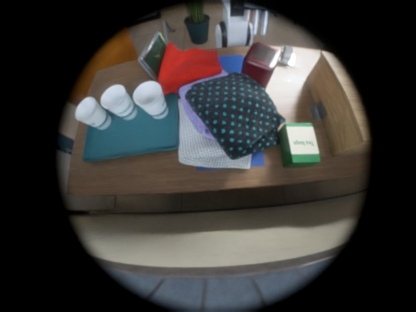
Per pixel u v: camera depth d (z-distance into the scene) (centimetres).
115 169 36.2
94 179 35.7
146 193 34.1
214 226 46.1
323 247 19.1
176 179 34.7
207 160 33.7
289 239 26.2
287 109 38.5
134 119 39.7
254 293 11.9
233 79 32.5
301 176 33.3
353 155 33.8
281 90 40.5
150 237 34.8
